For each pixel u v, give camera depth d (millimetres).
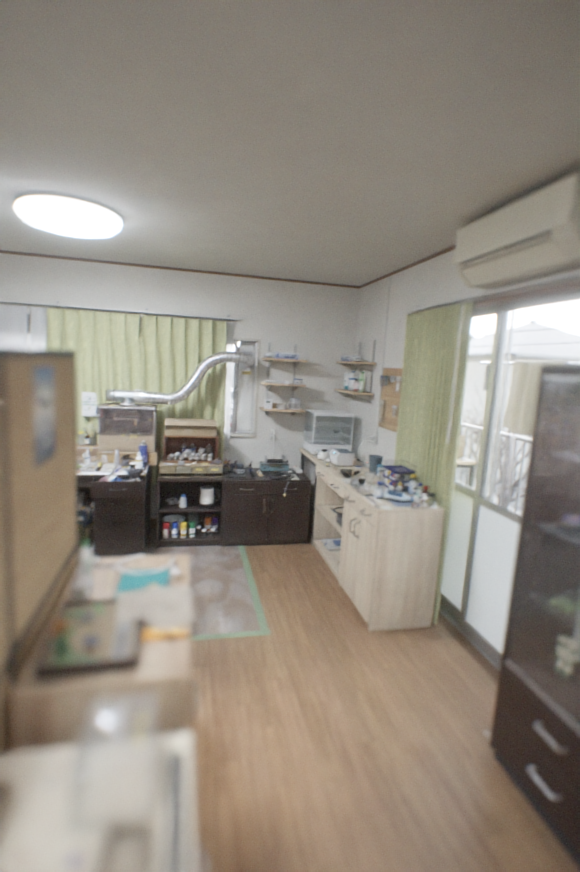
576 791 1512
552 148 1613
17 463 1195
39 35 1186
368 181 1986
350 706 2190
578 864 1522
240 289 4260
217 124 1580
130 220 2756
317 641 2694
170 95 1422
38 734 1173
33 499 1327
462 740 2025
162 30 1142
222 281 4214
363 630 2834
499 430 2704
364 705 2202
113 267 3997
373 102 1398
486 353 2778
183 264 3946
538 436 1732
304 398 4560
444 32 1095
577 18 1030
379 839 1577
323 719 2100
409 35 1111
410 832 1607
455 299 2784
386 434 3825
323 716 2118
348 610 3059
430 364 3066
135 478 3468
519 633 1793
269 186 2105
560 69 1201
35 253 3842
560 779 1577
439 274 3067
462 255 2389
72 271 3932
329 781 1787
